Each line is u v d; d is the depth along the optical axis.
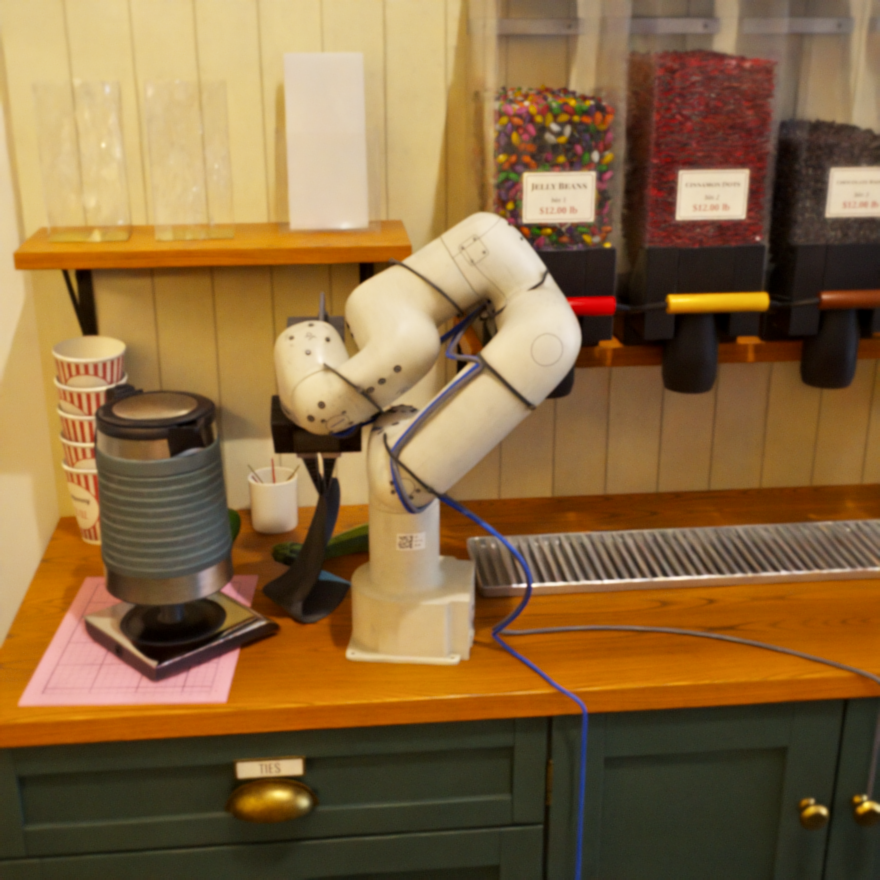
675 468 1.867
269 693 1.349
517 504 1.836
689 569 1.597
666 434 1.846
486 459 1.831
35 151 1.614
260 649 1.438
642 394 1.820
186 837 1.383
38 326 1.694
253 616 1.452
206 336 1.723
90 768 1.340
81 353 1.667
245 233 1.601
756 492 1.878
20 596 1.863
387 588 1.407
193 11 1.573
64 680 1.369
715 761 1.431
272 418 1.402
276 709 1.326
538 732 1.382
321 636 1.466
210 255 1.515
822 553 1.642
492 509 1.818
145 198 1.648
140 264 1.510
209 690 1.349
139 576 1.347
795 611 1.524
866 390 1.855
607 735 1.394
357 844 1.410
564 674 1.386
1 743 1.306
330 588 1.570
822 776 1.444
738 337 1.616
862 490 1.885
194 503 1.339
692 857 1.476
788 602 1.546
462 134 1.663
